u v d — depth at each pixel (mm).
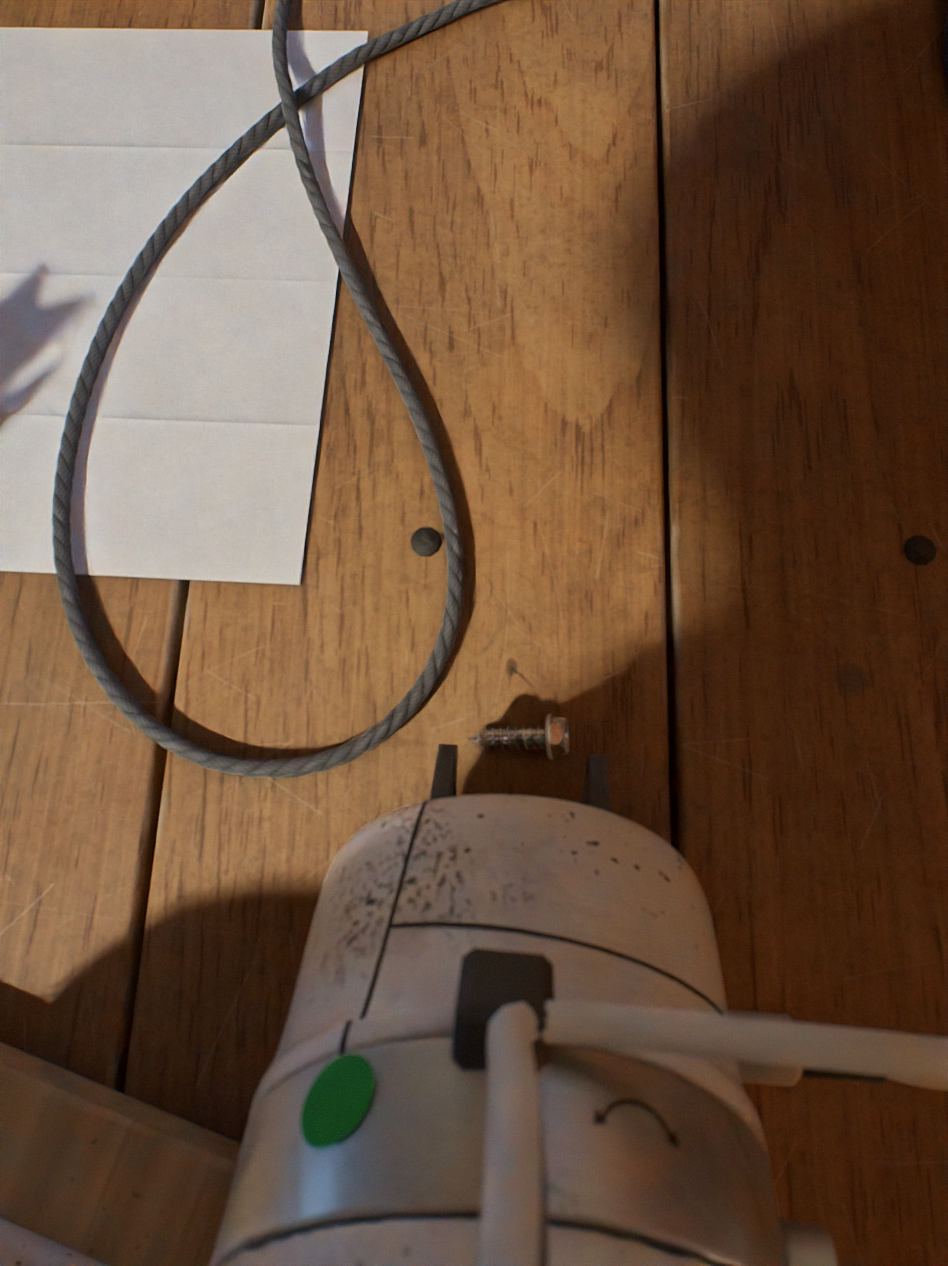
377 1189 97
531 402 235
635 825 163
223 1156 180
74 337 245
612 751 210
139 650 221
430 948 135
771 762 208
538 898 141
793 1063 101
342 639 220
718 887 201
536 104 261
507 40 268
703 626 217
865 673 212
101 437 237
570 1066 107
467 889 143
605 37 267
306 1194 101
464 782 210
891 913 198
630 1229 95
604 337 240
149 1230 175
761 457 228
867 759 207
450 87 264
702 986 141
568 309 242
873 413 230
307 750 213
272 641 221
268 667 219
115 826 210
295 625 222
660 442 231
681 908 151
